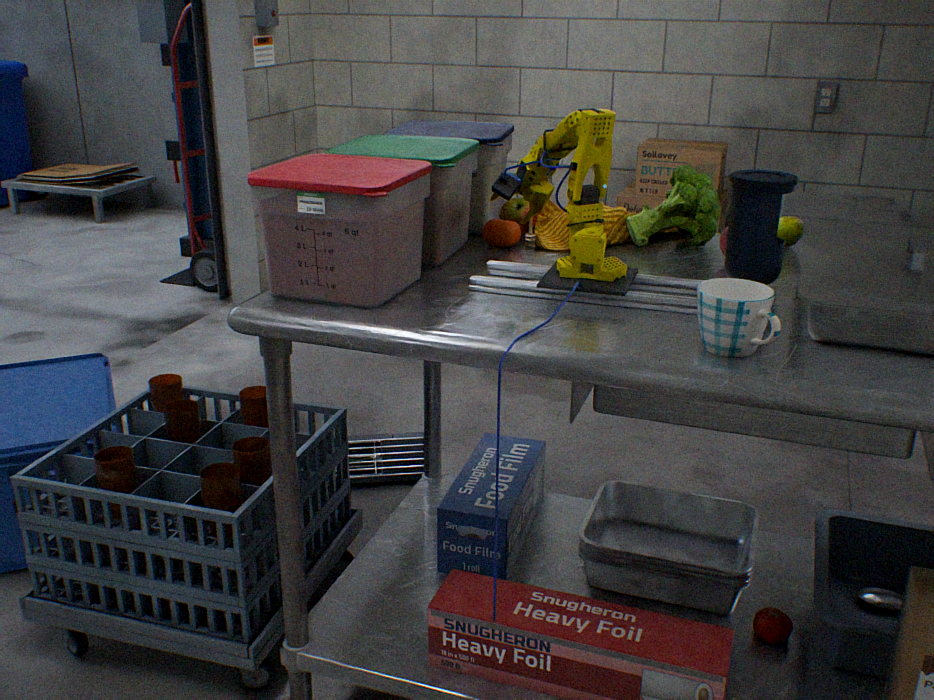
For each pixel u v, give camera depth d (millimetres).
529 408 3182
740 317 1186
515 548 1883
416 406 3191
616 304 1414
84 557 1866
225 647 1798
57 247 5073
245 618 1784
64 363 2690
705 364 1200
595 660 1485
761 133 3778
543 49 3957
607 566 1755
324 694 1893
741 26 3667
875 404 1117
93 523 1816
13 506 2214
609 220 1759
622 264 1472
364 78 4275
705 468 2794
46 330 3861
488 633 1540
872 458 2862
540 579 1843
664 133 3908
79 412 2384
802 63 3639
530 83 4025
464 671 1586
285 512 1539
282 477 1515
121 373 3442
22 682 1919
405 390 3316
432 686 1559
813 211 3330
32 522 1859
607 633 1502
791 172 3791
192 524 1803
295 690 1676
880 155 3658
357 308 1397
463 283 1518
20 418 2349
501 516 1785
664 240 1786
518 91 4055
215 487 1860
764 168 3821
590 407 3193
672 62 3800
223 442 2114
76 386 2537
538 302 1430
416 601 1774
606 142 1441
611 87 3916
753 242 1461
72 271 4653
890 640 1530
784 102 3709
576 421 3090
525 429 3031
